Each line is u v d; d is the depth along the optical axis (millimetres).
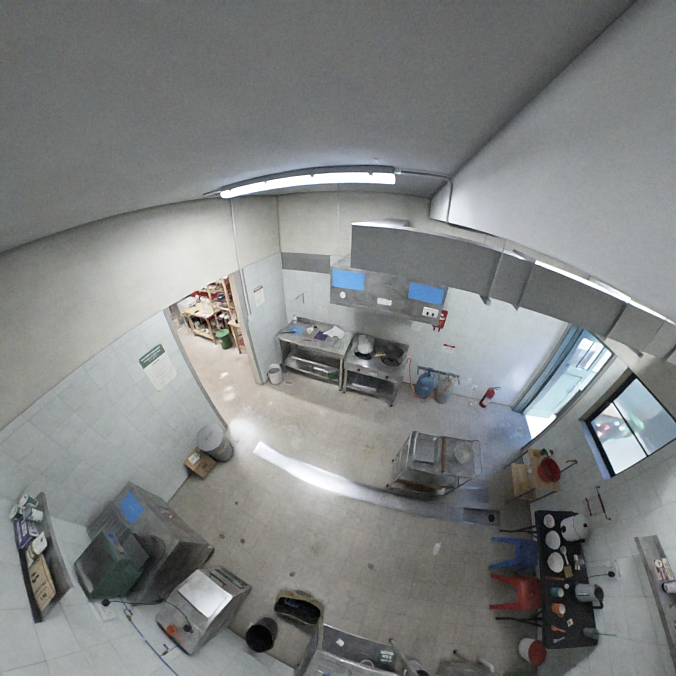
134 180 459
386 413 3099
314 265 3114
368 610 930
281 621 831
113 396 1174
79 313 849
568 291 613
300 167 912
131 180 445
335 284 2265
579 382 1887
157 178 547
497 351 2568
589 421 1163
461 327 2666
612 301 476
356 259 1067
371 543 1549
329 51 120
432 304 1937
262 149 541
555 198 125
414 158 606
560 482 1170
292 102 253
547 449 1608
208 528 1556
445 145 403
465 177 527
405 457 2013
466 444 1613
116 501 995
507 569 936
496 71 90
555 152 103
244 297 2708
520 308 2097
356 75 169
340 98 243
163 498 1636
